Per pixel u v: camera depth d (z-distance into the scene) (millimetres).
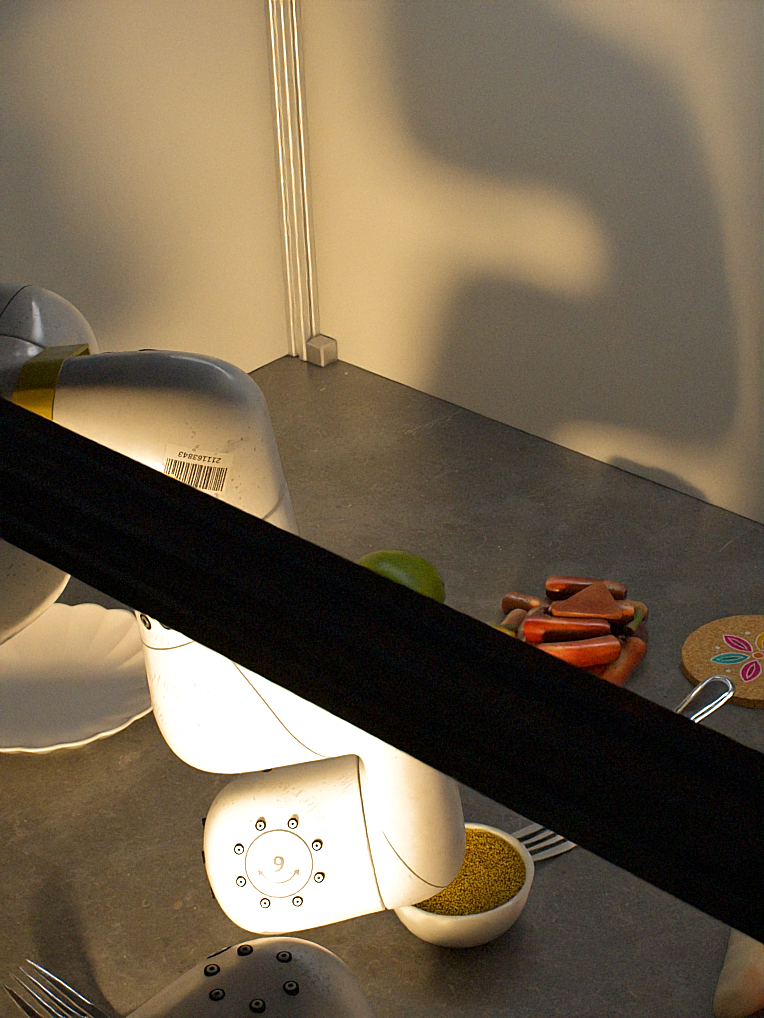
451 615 380
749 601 1406
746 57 1349
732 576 1434
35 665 1352
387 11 1553
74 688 1329
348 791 1002
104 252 1576
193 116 1598
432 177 1587
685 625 1385
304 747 959
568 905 1152
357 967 1116
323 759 1073
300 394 1693
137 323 1623
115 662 1348
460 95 1535
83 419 886
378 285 1676
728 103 1372
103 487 435
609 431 1561
